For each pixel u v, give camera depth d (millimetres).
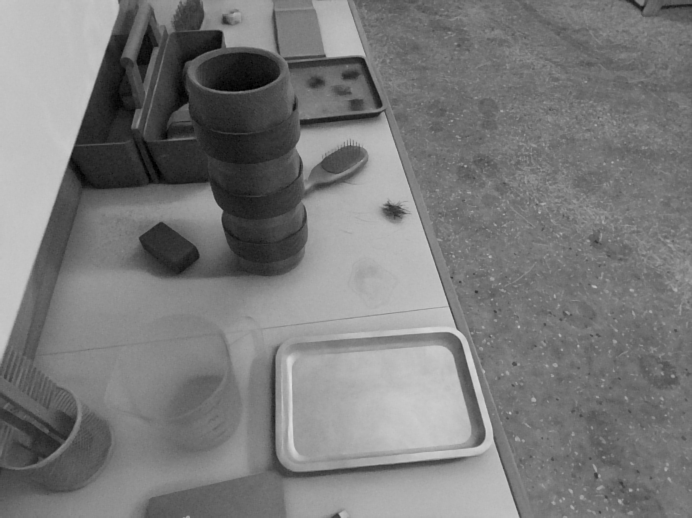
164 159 800
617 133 2338
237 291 710
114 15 227
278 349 626
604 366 1555
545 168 2170
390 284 720
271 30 1217
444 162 2189
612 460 1371
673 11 3175
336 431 578
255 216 606
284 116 517
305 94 1030
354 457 556
